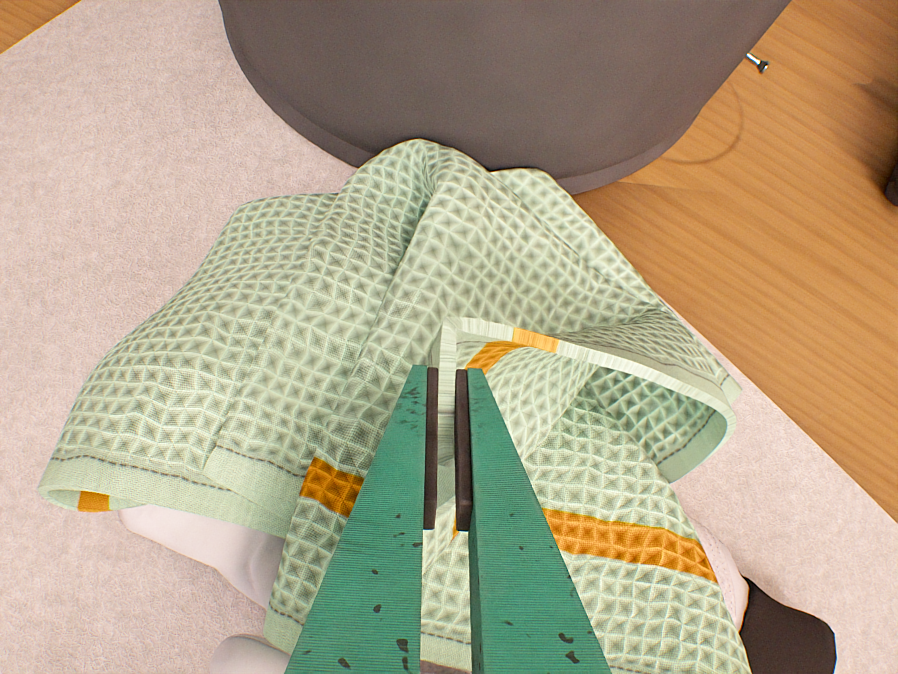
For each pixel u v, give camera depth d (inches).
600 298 9.85
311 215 10.10
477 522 3.80
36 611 8.93
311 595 7.55
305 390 8.35
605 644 8.24
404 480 4.03
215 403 8.18
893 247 12.64
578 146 10.31
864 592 10.20
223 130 11.71
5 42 12.15
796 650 8.84
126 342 8.73
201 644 9.07
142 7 12.46
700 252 12.09
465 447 4.38
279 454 8.22
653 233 12.11
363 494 3.91
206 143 11.60
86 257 10.71
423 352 8.30
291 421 8.29
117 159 11.33
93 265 10.68
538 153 10.34
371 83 9.25
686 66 8.95
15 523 9.28
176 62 12.10
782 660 8.75
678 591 8.27
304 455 8.31
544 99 8.99
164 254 10.86
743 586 9.19
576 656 3.13
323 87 9.88
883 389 11.61
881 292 12.27
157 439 7.83
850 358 11.74
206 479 8.07
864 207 12.87
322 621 3.19
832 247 12.46
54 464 7.66
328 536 7.79
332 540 7.78
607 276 10.87
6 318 10.24
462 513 4.06
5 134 11.29
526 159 10.48
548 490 8.66
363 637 3.14
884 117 13.76
